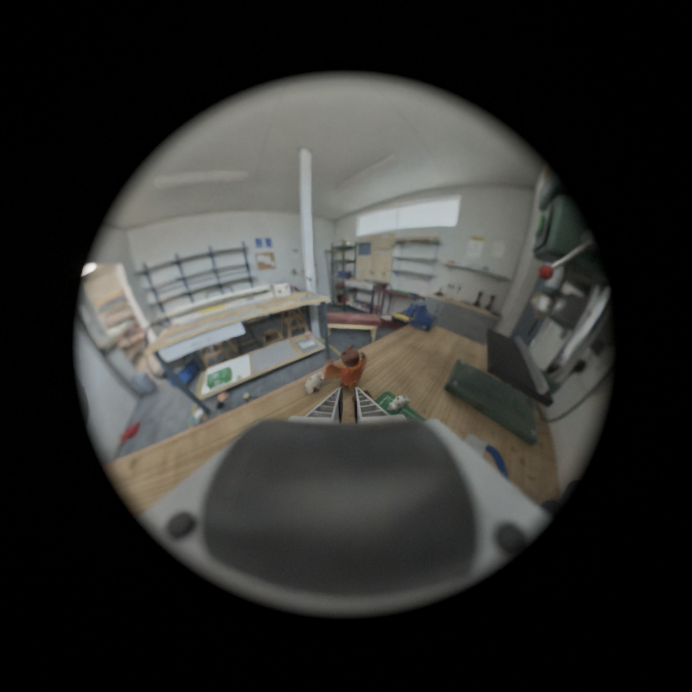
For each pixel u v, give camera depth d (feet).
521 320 2.482
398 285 8.381
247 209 6.026
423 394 1.015
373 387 1.099
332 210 8.186
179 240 4.314
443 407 0.889
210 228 5.258
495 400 0.774
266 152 2.174
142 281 3.579
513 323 2.867
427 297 5.803
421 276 6.907
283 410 0.887
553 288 0.322
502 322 3.426
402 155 2.510
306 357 6.040
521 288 2.381
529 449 0.426
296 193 5.404
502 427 0.640
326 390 1.068
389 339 1.820
